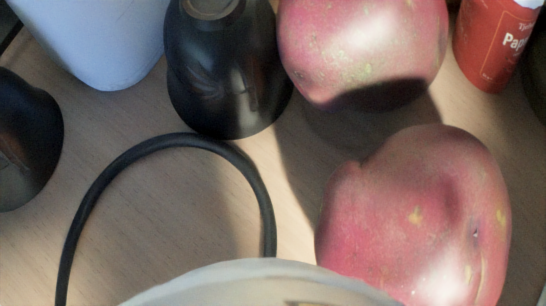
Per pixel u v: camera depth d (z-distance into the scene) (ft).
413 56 0.470
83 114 0.844
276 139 0.690
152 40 0.750
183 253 0.708
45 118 0.814
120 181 0.780
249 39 0.587
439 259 0.370
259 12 0.586
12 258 0.829
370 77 0.507
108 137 0.811
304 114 0.679
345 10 0.477
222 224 0.694
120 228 0.760
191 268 0.698
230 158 0.695
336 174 0.483
